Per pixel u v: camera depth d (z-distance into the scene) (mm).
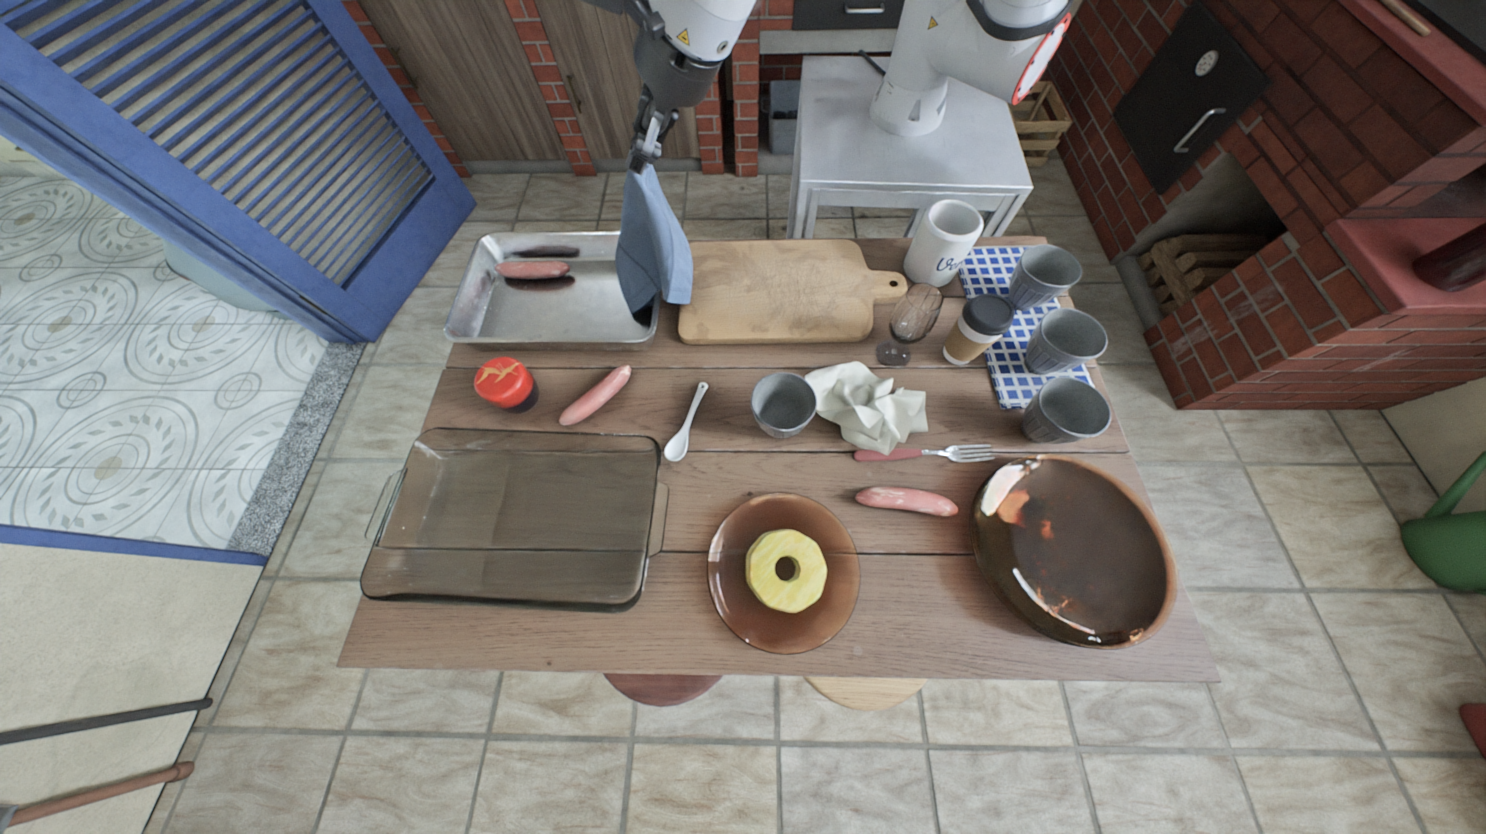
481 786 1052
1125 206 1629
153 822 1038
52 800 898
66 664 917
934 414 618
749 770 1053
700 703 1115
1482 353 1101
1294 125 1123
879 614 509
